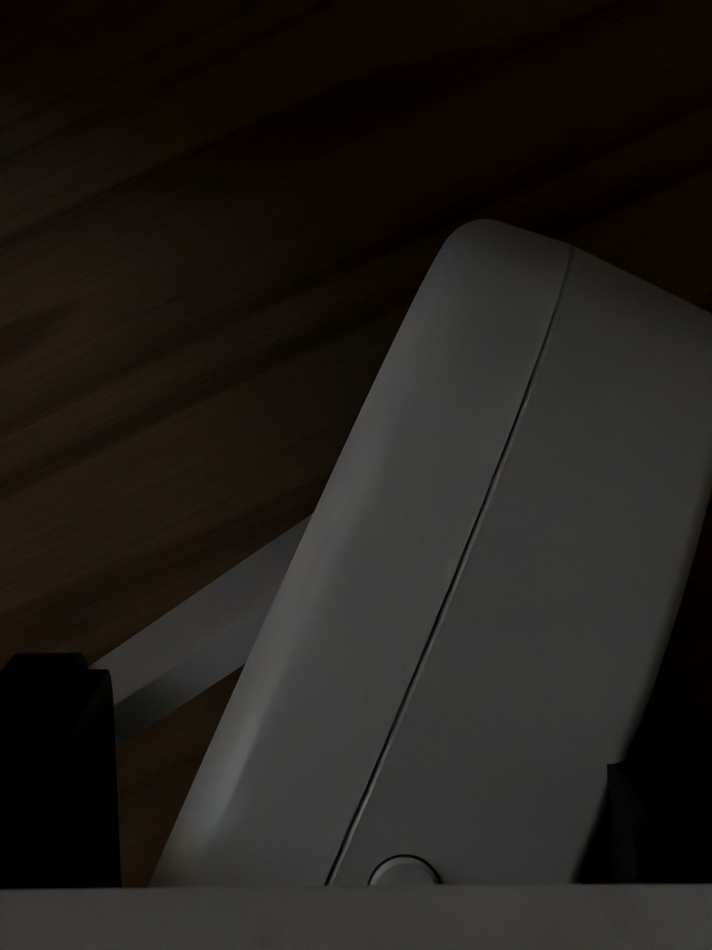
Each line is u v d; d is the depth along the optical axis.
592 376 0.119
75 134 0.201
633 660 0.106
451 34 0.193
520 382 0.116
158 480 0.207
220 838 0.102
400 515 0.108
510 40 0.193
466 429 0.112
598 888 0.054
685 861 0.091
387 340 0.200
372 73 0.195
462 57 0.194
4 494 0.210
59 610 0.211
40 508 0.210
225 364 0.203
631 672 0.106
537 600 0.107
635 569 0.109
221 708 0.211
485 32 0.193
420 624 0.105
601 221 0.194
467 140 0.195
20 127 0.202
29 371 0.207
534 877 0.102
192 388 0.204
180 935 0.051
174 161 0.200
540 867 0.102
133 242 0.203
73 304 0.205
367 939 0.050
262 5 0.196
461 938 0.050
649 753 0.102
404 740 0.103
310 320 0.201
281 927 0.051
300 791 0.102
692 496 0.114
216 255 0.201
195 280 0.202
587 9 0.191
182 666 0.131
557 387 0.117
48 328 0.206
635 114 0.192
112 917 0.052
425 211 0.197
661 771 0.099
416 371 0.115
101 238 0.203
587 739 0.104
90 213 0.203
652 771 0.099
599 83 0.192
